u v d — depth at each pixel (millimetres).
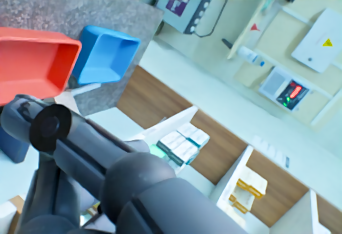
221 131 1018
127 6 819
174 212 52
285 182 960
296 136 2335
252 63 2343
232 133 1003
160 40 2802
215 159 1052
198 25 2681
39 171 87
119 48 911
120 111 1190
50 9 603
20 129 80
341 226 914
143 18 932
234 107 2143
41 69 689
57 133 73
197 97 1906
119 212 59
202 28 2671
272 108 2556
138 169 60
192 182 1021
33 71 671
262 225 1015
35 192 81
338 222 915
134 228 52
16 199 388
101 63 889
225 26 2578
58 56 690
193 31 2545
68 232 59
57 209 65
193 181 1029
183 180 61
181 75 2151
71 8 649
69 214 67
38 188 78
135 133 1105
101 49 841
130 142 115
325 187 1694
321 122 2396
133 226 52
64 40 608
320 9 2228
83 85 892
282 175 959
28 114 82
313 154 2146
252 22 2186
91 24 741
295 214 894
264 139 1871
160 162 64
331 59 2193
